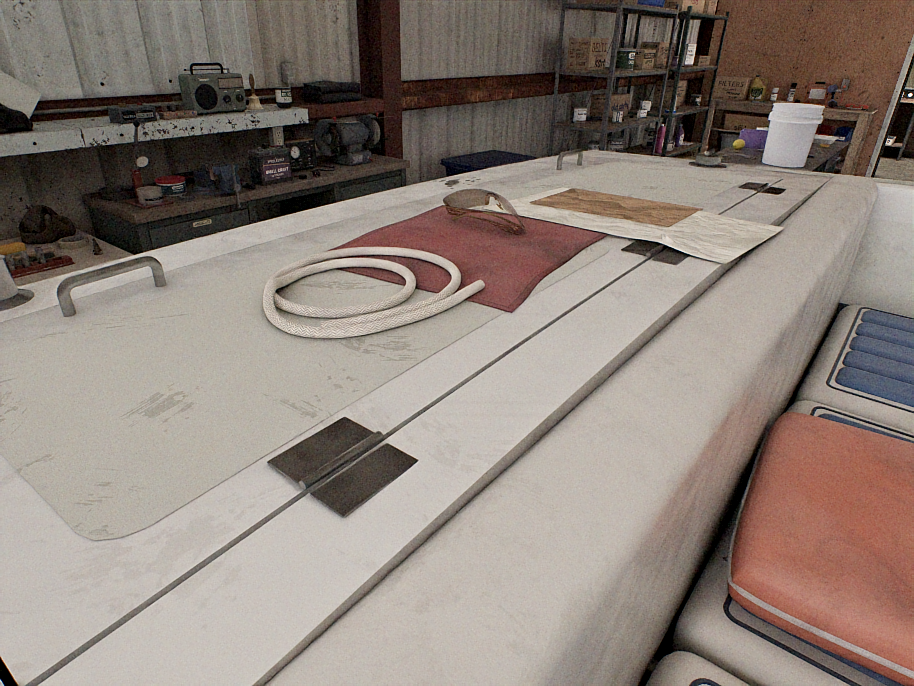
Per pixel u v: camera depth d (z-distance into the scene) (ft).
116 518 1.172
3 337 1.898
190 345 1.817
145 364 1.718
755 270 2.446
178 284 2.275
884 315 4.262
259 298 2.134
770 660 1.907
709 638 1.994
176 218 8.096
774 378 2.405
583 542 1.120
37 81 7.715
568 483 1.249
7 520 1.179
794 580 1.906
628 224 2.954
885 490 2.293
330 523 1.167
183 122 8.286
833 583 1.893
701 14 18.645
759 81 23.614
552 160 4.978
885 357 3.734
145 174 9.142
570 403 1.571
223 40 9.430
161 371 1.680
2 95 7.261
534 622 0.974
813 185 4.129
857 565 1.961
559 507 1.184
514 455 1.386
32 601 1.008
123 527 1.150
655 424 1.451
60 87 7.932
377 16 11.298
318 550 1.108
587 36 18.173
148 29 8.631
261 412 1.487
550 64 17.061
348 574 1.057
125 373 1.674
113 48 8.265
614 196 3.517
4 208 7.863
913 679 1.745
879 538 2.070
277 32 10.139
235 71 9.742
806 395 3.425
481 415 1.484
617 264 2.424
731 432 1.849
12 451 1.370
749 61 24.165
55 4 7.604
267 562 1.086
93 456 1.347
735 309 2.084
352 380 1.616
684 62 19.656
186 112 8.389
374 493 1.233
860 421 3.110
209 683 0.887
